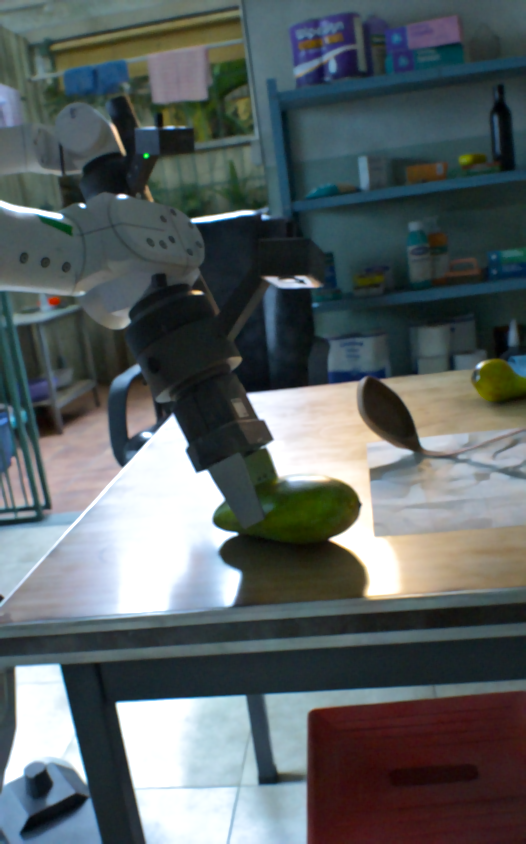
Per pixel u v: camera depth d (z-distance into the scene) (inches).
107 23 229.78
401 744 33.88
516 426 37.07
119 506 33.40
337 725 35.79
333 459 35.82
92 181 41.50
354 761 33.22
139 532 29.98
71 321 247.24
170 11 227.06
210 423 26.03
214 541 28.02
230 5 224.89
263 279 26.74
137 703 71.12
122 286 27.38
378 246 106.45
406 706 36.47
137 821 28.00
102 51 229.80
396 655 24.58
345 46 92.07
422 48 90.36
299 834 52.87
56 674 78.03
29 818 45.90
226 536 28.33
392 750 33.58
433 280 99.91
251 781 58.82
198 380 26.71
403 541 25.80
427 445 35.95
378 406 36.07
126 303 27.42
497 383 40.83
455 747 33.18
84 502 131.81
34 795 47.36
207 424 26.06
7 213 22.38
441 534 25.94
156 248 25.56
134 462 40.05
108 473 147.25
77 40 243.57
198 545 27.86
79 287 25.18
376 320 109.00
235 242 89.94
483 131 101.32
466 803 29.87
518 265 95.29
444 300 107.31
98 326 252.44
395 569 23.84
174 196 299.82
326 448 37.74
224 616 22.88
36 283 23.85
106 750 26.42
